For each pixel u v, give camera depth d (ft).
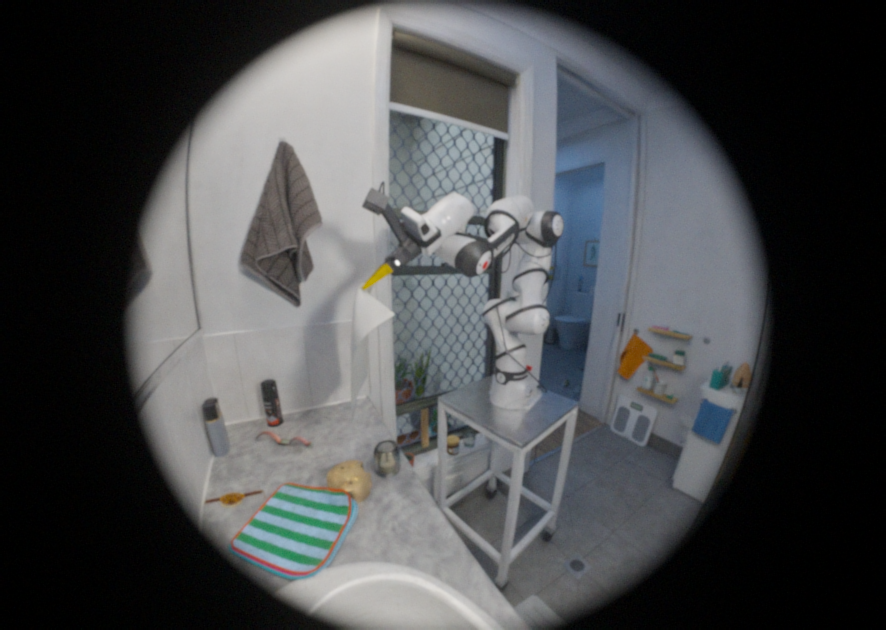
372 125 2.911
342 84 2.669
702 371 5.226
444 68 3.337
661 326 5.719
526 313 3.038
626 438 6.571
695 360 5.340
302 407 3.136
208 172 2.273
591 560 3.644
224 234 2.464
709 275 4.970
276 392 2.754
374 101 2.818
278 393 2.795
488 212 2.860
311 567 1.371
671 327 5.732
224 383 2.679
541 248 3.260
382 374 3.533
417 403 4.328
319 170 2.768
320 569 1.368
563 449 3.674
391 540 1.649
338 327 3.171
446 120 3.500
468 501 4.879
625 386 6.785
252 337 2.745
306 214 2.482
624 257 6.328
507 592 3.280
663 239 5.678
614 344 6.772
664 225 5.617
